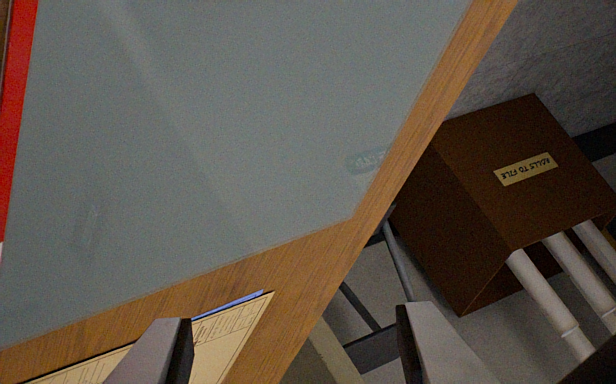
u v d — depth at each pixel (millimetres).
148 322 874
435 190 2933
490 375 184
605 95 3481
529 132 3035
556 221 2868
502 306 3125
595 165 3591
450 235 2933
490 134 2982
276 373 1160
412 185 3004
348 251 988
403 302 3024
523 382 2992
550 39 2911
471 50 799
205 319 927
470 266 2902
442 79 811
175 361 208
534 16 2748
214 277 874
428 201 2968
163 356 205
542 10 2745
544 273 3185
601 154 3626
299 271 962
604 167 3599
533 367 3032
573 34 2966
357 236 971
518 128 3031
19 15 505
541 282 2802
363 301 2984
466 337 3021
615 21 3051
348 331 2912
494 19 779
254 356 1078
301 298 1019
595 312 3220
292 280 971
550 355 3075
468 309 3021
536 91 3146
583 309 3212
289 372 1783
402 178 921
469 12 750
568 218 2888
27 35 519
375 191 911
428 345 201
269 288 956
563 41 2967
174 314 889
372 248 3101
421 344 202
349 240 968
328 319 2915
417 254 3066
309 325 1093
